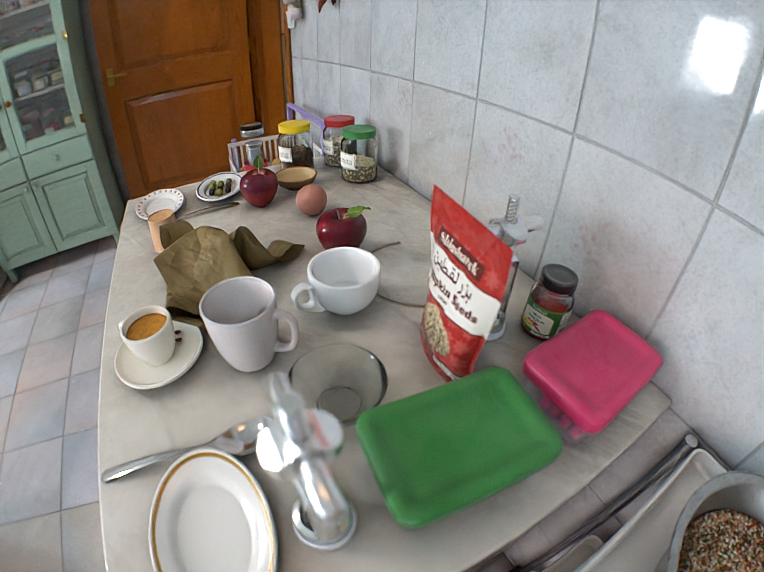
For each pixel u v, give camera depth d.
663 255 0.367
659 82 0.301
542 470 0.333
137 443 0.338
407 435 0.300
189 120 2.107
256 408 0.386
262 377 0.419
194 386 0.403
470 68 0.553
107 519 0.269
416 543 0.283
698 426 0.358
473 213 0.674
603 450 0.345
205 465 0.316
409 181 0.843
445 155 0.695
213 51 1.916
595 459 0.338
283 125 0.830
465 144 0.633
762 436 0.277
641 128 0.343
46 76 1.314
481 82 0.544
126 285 0.544
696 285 0.336
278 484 0.321
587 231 0.462
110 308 0.500
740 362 0.299
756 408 0.284
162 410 0.373
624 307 0.437
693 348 0.353
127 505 0.284
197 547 0.261
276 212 0.733
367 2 0.746
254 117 2.284
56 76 1.386
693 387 0.360
